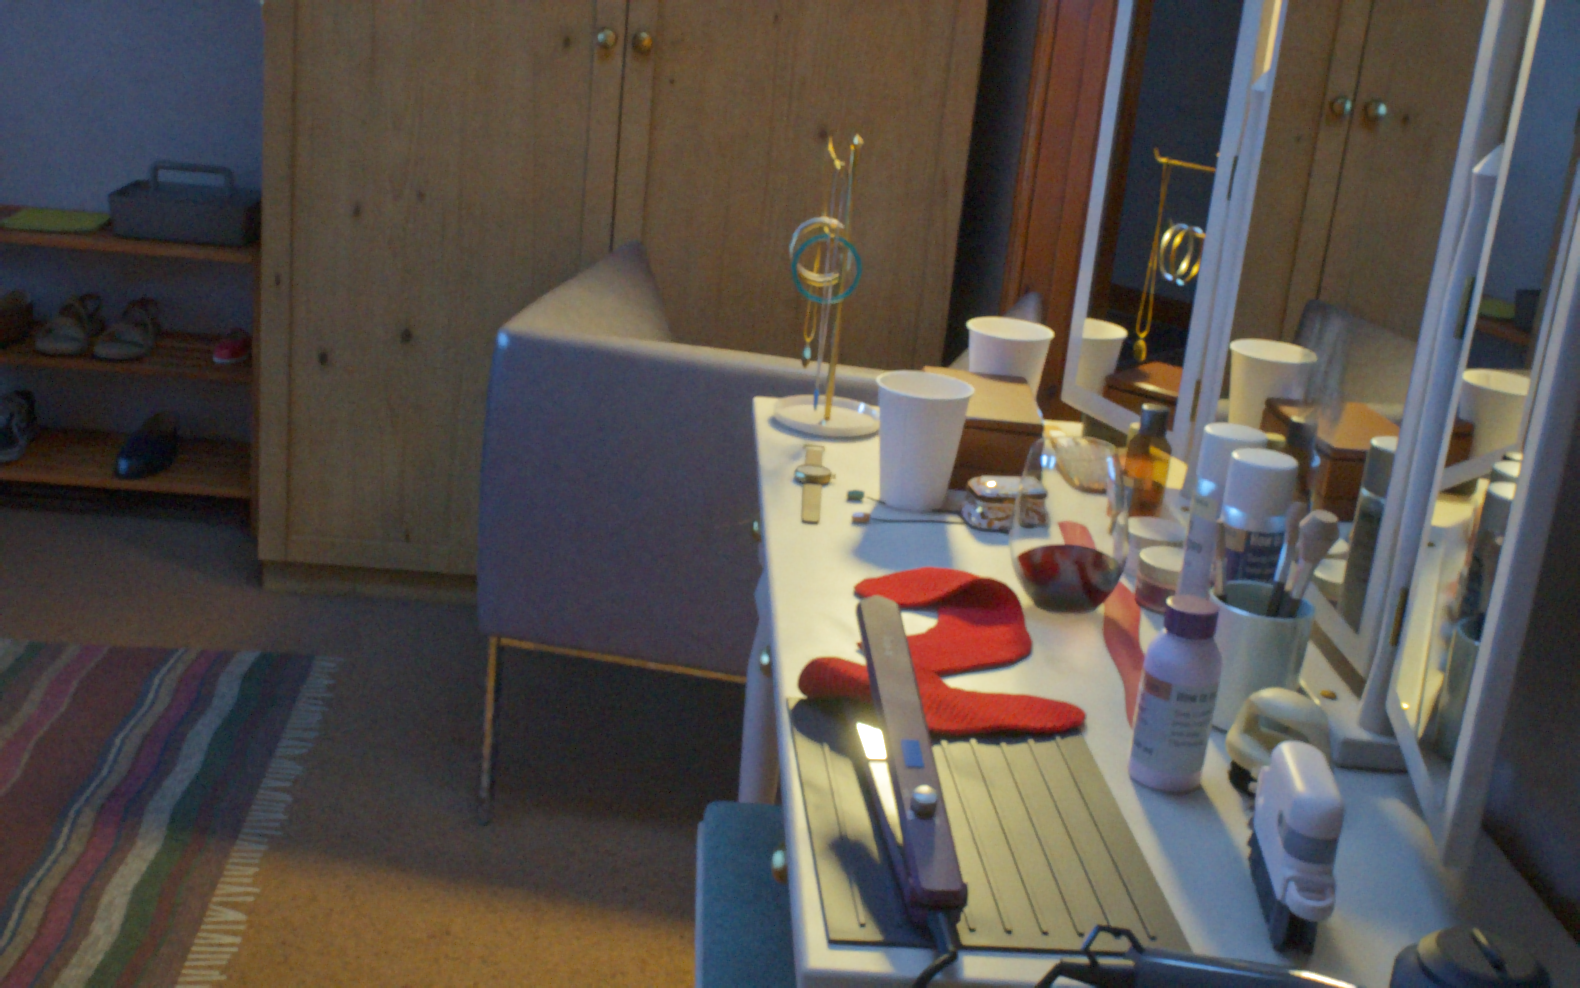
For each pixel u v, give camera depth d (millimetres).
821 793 1110
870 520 1618
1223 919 1019
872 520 1619
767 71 2999
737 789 2714
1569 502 1124
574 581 2388
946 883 970
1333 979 903
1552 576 1137
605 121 3008
